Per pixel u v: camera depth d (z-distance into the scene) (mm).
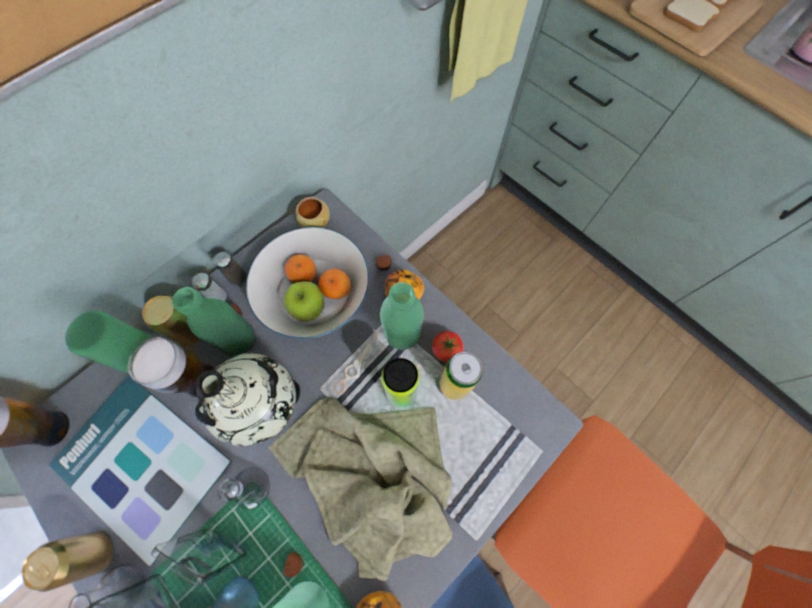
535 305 1590
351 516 608
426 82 946
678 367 1494
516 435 694
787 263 1027
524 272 1647
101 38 426
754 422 1414
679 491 912
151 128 556
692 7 879
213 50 543
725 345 1475
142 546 622
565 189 1465
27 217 512
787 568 711
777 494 1319
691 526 886
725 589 1212
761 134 881
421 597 604
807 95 814
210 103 595
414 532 623
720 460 1364
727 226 1090
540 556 862
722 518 1293
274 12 567
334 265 818
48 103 445
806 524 1281
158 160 597
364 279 753
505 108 1365
